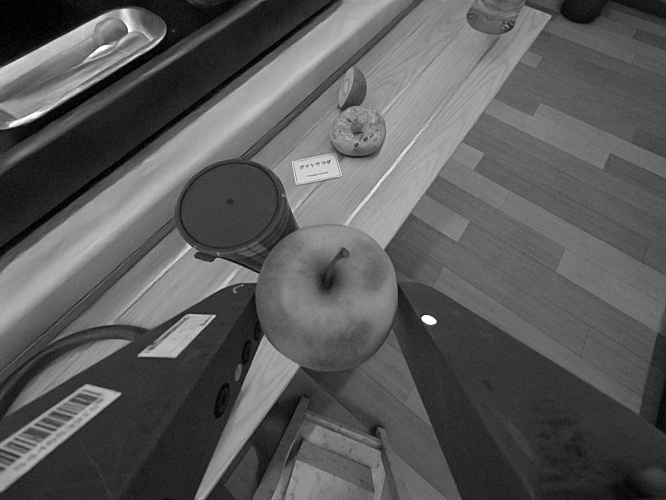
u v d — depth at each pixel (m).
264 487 0.405
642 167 1.231
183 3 0.294
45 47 0.234
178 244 0.281
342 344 0.067
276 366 0.236
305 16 0.332
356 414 0.843
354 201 0.303
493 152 1.262
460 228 1.103
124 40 0.233
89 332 0.231
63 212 0.240
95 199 0.246
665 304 0.984
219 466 0.208
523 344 0.062
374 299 0.072
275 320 0.070
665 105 1.389
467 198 1.161
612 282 1.016
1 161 0.190
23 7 0.260
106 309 0.254
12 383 0.218
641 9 1.718
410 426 0.831
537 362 0.056
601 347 0.925
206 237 0.154
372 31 0.390
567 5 1.673
